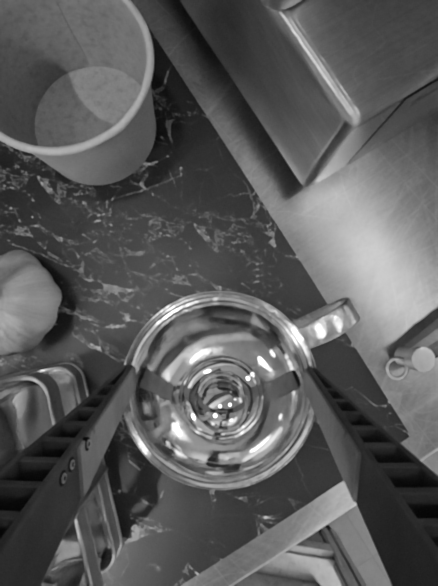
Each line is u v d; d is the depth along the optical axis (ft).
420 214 0.849
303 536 0.809
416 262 0.843
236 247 0.831
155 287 0.824
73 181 0.833
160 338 0.536
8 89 0.716
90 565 0.629
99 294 0.821
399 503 0.250
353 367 0.822
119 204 0.832
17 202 0.829
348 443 0.341
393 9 0.512
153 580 0.792
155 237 0.830
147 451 0.557
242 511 0.802
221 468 0.515
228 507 0.802
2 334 0.681
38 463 0.295
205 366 0.503
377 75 0.506
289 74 0.568
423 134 0.859
